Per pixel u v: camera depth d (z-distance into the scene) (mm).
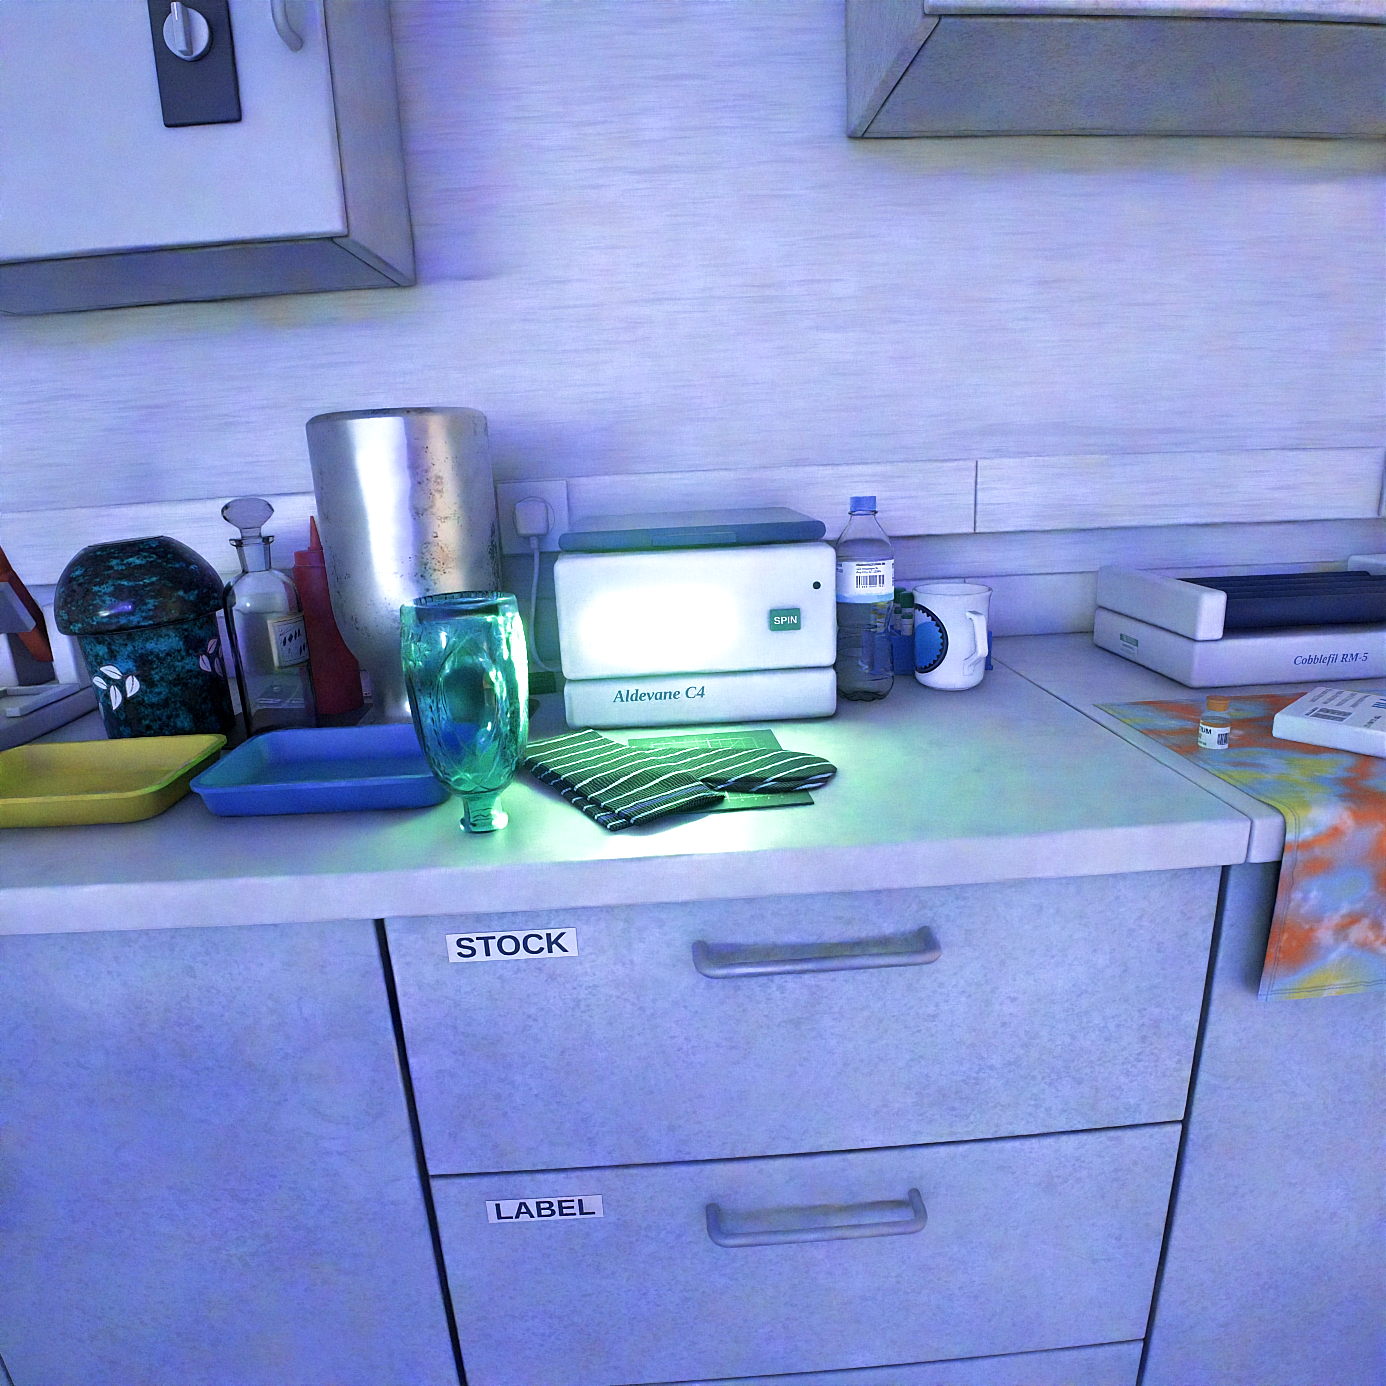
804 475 1074
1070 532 1155
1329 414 1124
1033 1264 719
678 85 997
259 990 621
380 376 1072
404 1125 657
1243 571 1157
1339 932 614
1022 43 767
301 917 585
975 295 1071
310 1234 683
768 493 1079
